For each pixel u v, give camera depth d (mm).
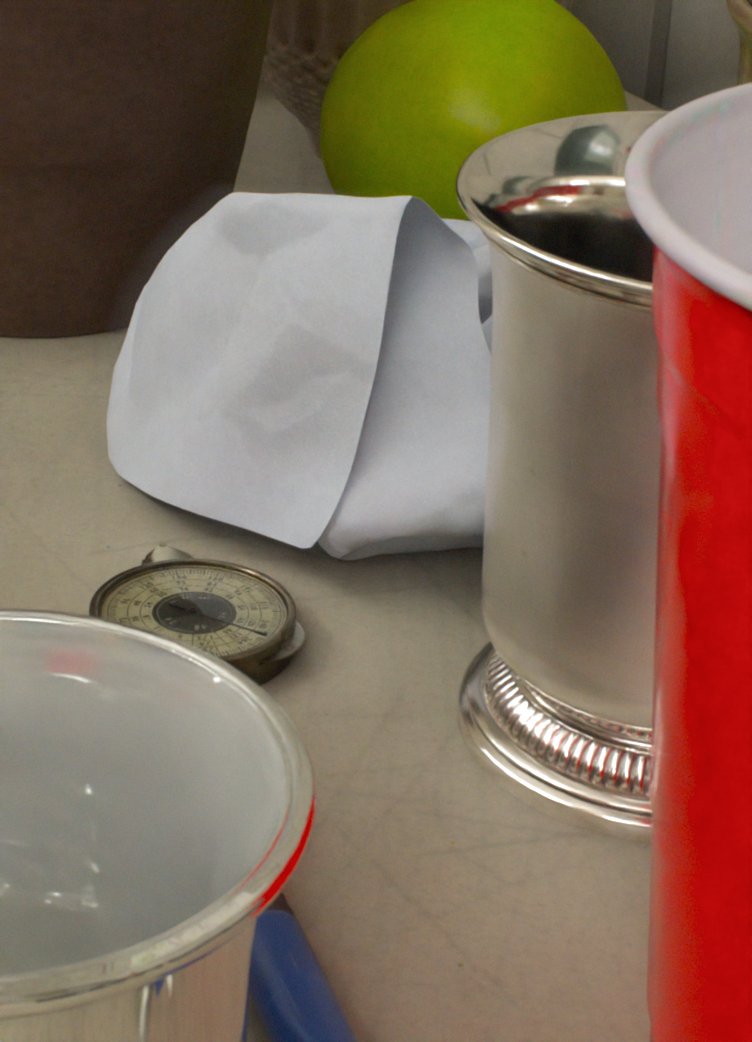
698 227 266
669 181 255
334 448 394
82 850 256
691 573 245
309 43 559
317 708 365
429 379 391
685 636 250
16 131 455
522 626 336
